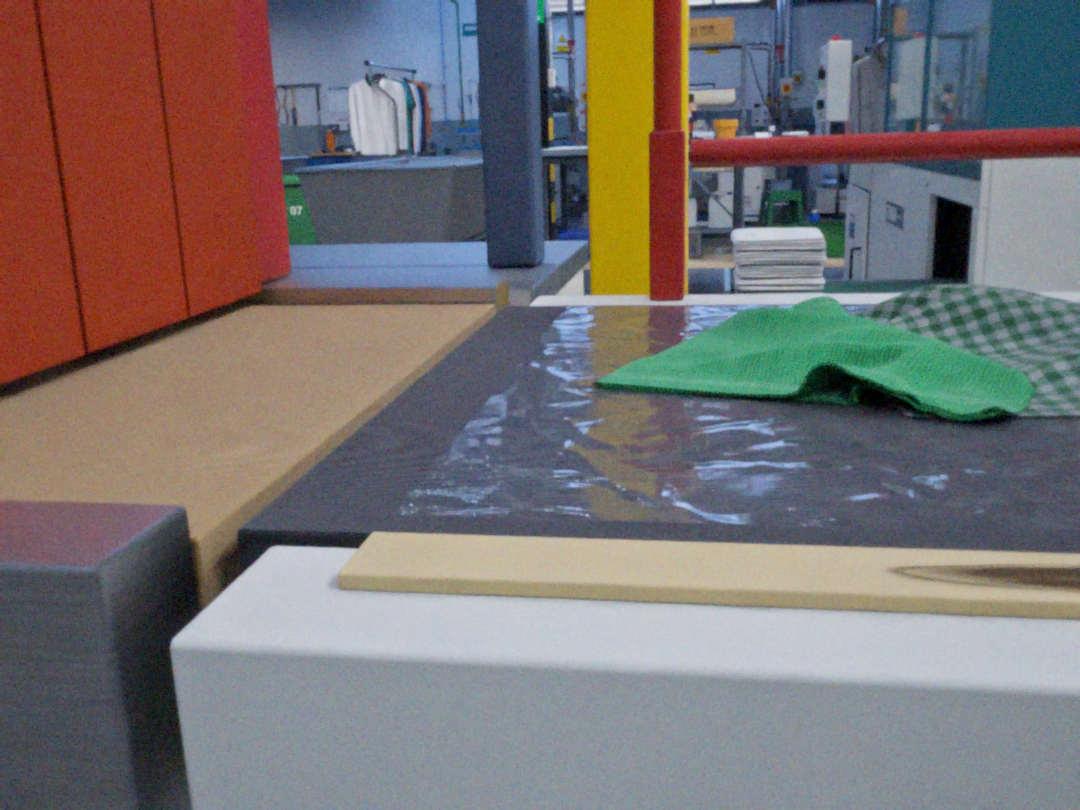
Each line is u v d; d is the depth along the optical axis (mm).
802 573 332
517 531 381
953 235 3866
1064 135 829
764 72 12556
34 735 344
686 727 293
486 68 1469
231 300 872
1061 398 526
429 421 532
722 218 9107
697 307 846
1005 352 620
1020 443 464
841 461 448
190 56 801
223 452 491
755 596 322
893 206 3405
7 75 595
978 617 312
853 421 507
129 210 720
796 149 863
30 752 346
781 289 2584
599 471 445
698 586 325
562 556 352
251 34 919
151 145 747
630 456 464
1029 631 302
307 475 453
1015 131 838
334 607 333
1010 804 283
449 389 599
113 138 700
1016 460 441
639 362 634
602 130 1061
